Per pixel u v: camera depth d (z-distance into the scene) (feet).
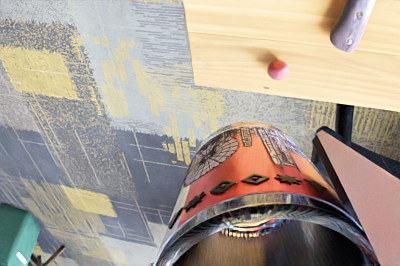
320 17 1.546
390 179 0.242
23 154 8.235
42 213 10.238
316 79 1.773
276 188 0.295
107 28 5.305
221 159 0.367
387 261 0.194
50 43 5.730
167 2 4.811
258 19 1.618
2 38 5.864
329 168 0.313
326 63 1.698
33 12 5.365
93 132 7.090
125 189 8.301
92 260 11.946
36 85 6.495
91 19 5.249
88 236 10.620
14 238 9.916
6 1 5.317
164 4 4.841
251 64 1.795
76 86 6.294
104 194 8.670
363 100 1.796
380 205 0.231
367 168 0.268
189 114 6.190
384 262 0.195
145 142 6.961
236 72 1.848
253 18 1.620
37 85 6.489
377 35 1.541
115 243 10.535
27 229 10.289
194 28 1.721
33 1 5.224
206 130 6.375
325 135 0.351
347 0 1.418
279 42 1.676
